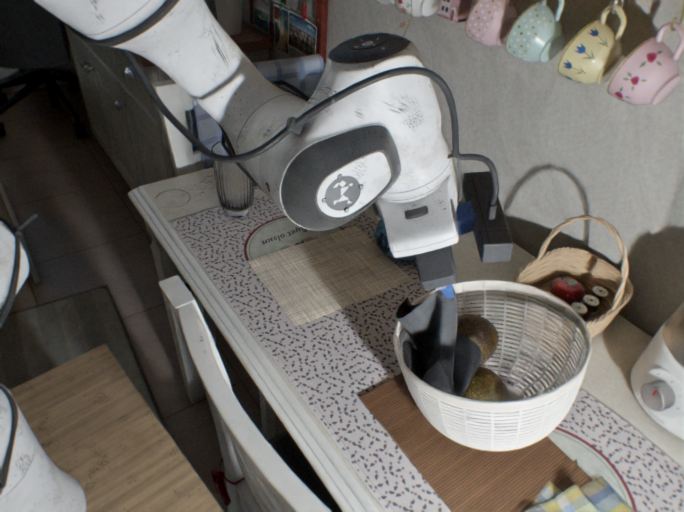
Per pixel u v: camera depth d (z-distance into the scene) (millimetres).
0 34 2481
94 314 1813
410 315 673
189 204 1079
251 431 497
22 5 2437
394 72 395
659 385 688
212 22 430
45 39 2544
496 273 973
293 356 784
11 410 479
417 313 675
